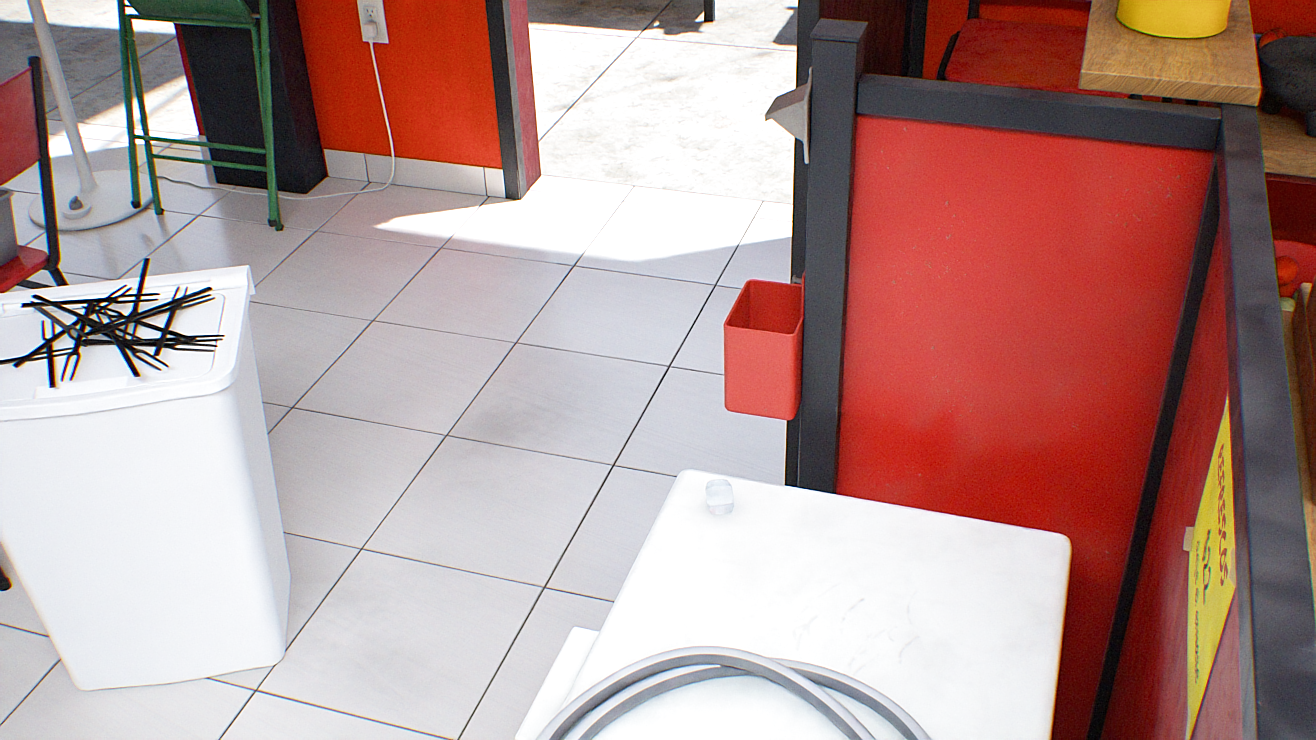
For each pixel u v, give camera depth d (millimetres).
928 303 1304
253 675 2081
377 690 2050
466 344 2862
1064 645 1486
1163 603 1118
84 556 1886
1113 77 1151
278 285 3097
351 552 2317
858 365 1368
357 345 2872
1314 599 946
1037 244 1235
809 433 1412
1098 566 1412
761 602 1219
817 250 1290
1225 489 865
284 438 2599
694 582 1244
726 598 1225
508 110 3285
